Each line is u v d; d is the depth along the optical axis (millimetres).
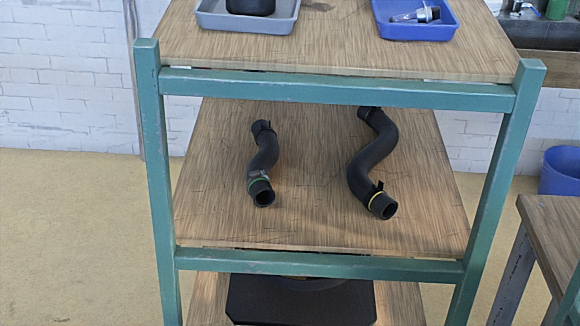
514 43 2573
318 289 1455
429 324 2290
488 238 991
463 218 1134
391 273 1042
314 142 1322
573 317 909
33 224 2640
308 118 1403
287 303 1421
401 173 1243
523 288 1658
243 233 1072
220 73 853
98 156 3076
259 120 1306
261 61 860
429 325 2286
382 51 907
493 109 854
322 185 1197
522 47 2581
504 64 890
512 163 905
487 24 1014
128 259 2494
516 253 1602
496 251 2637
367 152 1225
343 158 1277
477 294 2426
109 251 2527
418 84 854
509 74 863
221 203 1137
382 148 1250
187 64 861
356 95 847
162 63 861
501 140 894
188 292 2364
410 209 1149
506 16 2544
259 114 1408
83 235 2598
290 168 1239
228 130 1345
